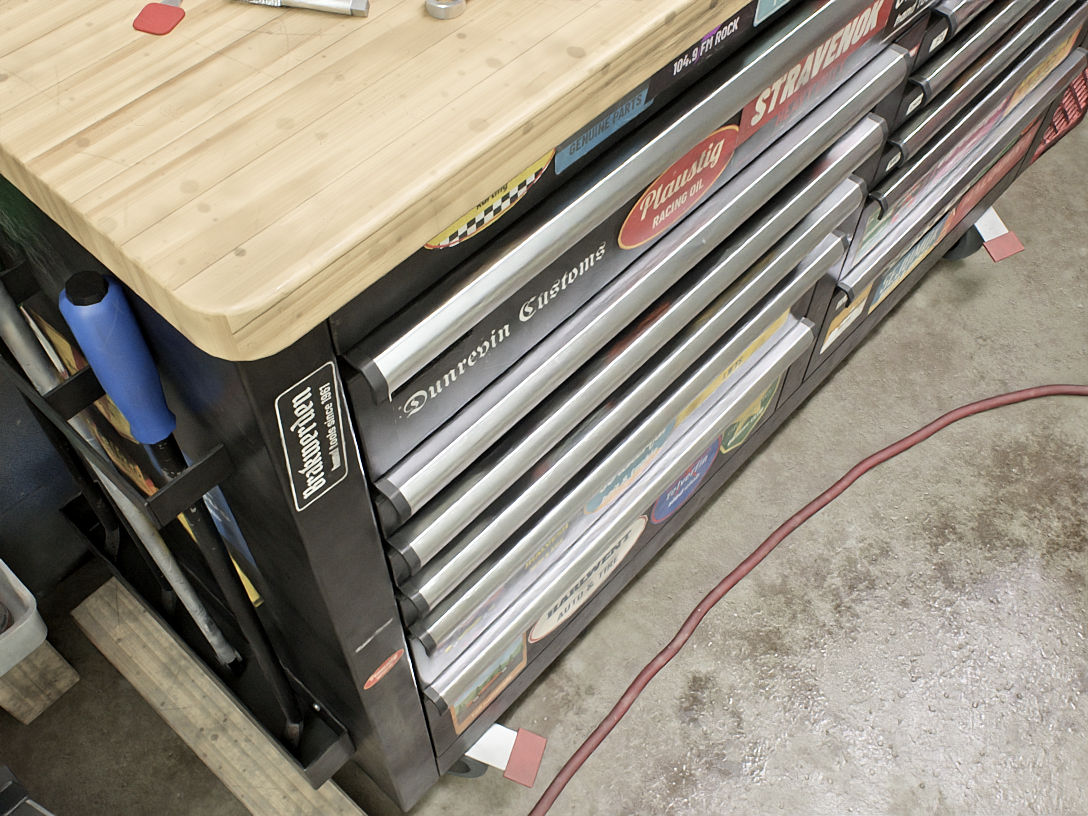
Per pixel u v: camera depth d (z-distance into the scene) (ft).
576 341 2.514
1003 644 4.894
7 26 1.840
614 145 2.223
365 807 4.476
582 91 1.806
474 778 4.545
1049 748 4.629
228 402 1.892
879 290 4.878
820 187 3.182
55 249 2.112
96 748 4.609
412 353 1.950
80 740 4.628
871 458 5.387
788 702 4.737
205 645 3.982
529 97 1.743
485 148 1.690
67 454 3.618
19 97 1.737
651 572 5.088
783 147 2.881
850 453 5.468
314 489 2.098
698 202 2.715
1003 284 6.112
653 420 3.303
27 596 4.206
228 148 1.673
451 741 3.863
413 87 1.756
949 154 4.388
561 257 2.319
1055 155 6.712
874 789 4.528
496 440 2.623
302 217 1.590
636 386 3.056
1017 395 5.611
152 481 3.178
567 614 4.049
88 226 1.603
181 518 3.233
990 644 4.894
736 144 2.678
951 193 4.570
